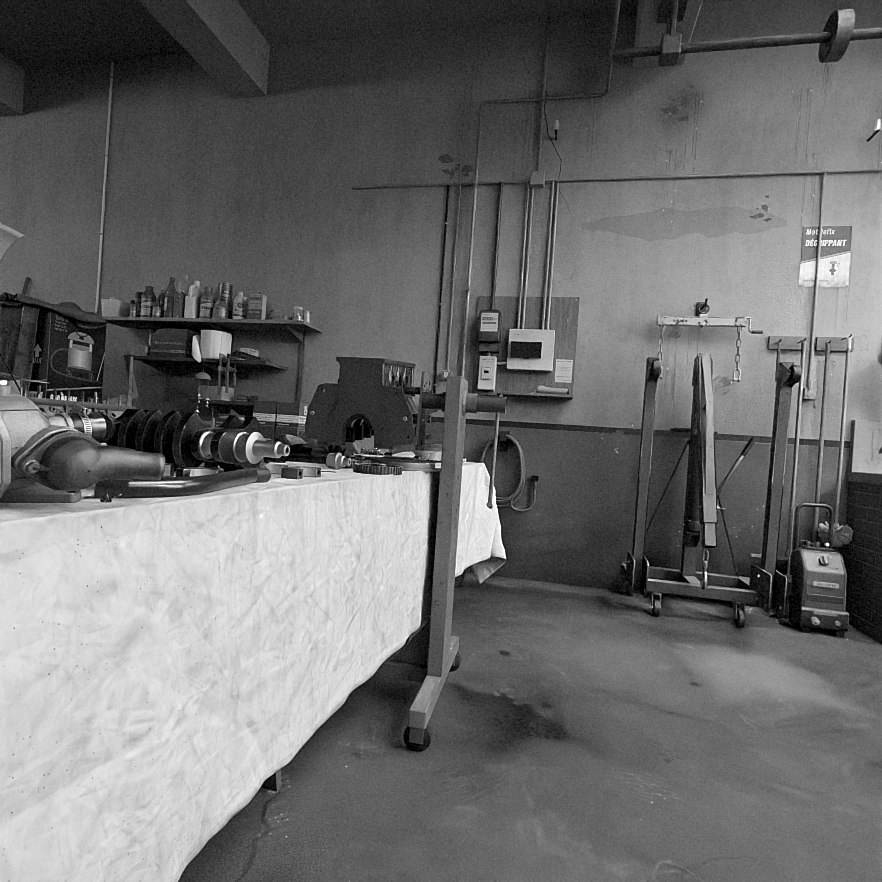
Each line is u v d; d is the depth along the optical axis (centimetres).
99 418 66.5
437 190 376.6
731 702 199.7
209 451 102.7
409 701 184.0
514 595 321.9
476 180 366.8
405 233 381.3
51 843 54.0
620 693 201.0
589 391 354.0
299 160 399.0
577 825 129.0
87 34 406.2
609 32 352.9
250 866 110.4
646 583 285.8
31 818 51.8
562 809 134.3
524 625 269.6
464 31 373.4
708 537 280.2
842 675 232.7
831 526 302.2
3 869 49.6
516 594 324.3
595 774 149.7
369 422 170.8
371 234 386.7
